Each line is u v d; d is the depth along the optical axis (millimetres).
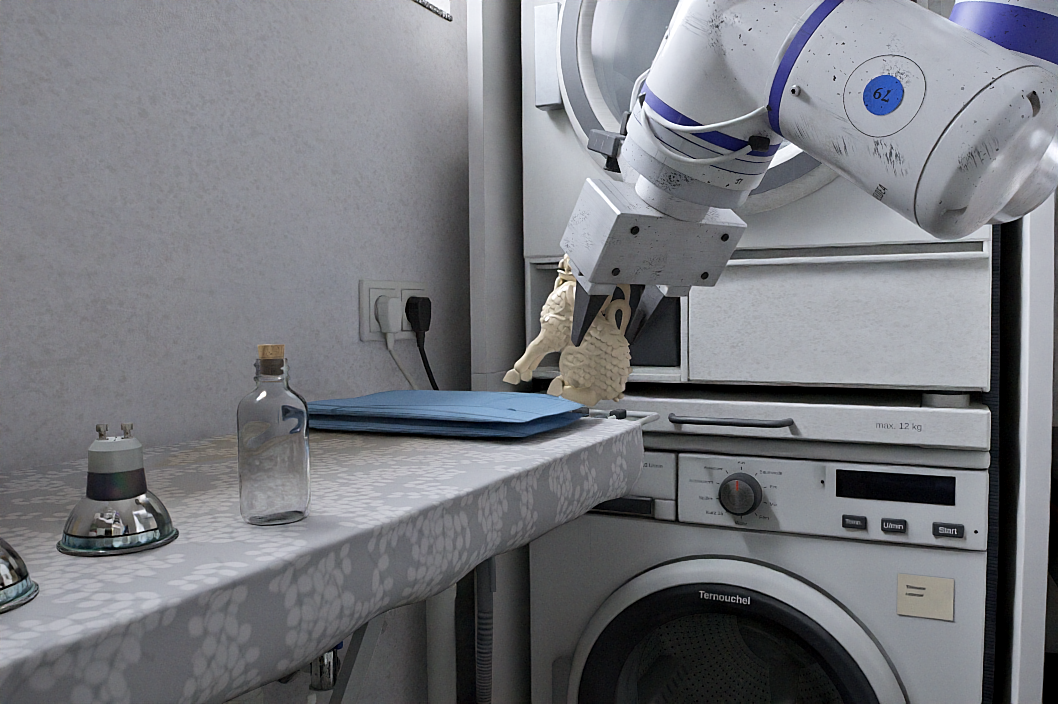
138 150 775
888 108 428
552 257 1177
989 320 941
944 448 967
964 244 966
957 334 953
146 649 334
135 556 408
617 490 820
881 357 991
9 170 665
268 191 929
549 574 1209
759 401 1076
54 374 703
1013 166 433
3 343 662
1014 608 966
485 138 1163
